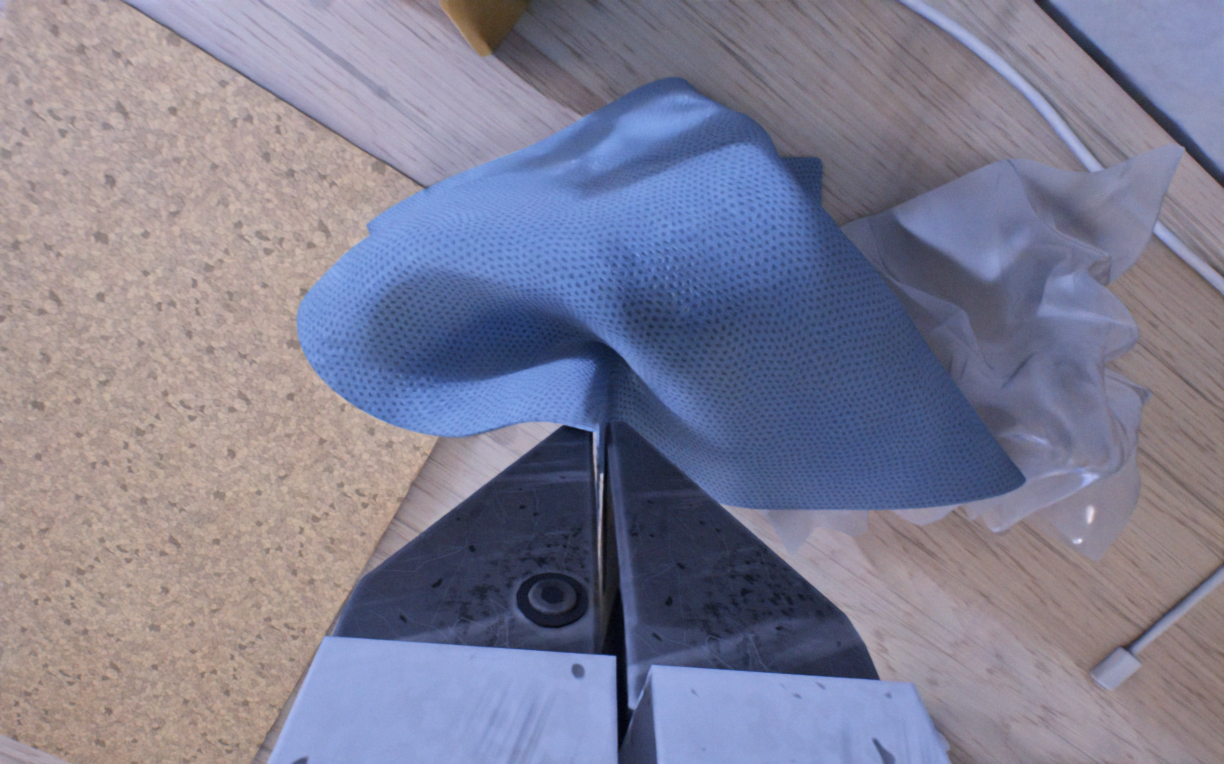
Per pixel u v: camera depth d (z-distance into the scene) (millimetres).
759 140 124
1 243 211
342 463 236
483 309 128
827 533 252
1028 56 202
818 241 114
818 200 213
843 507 148
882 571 258
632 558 64
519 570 60
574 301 107
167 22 196
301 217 209
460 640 50
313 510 241
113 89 197
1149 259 222
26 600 252
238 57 199
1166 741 286
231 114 200
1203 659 273
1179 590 262
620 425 103
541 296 112
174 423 230
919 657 271
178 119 200
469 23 175
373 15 196
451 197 146
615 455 90
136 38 193
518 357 136
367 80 202
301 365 224
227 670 263
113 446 233
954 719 281
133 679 264
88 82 197
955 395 140
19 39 193
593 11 197
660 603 57
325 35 198
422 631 50
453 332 130
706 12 197
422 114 205
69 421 230
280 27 197
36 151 202
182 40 194
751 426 126
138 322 219
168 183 206
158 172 205
